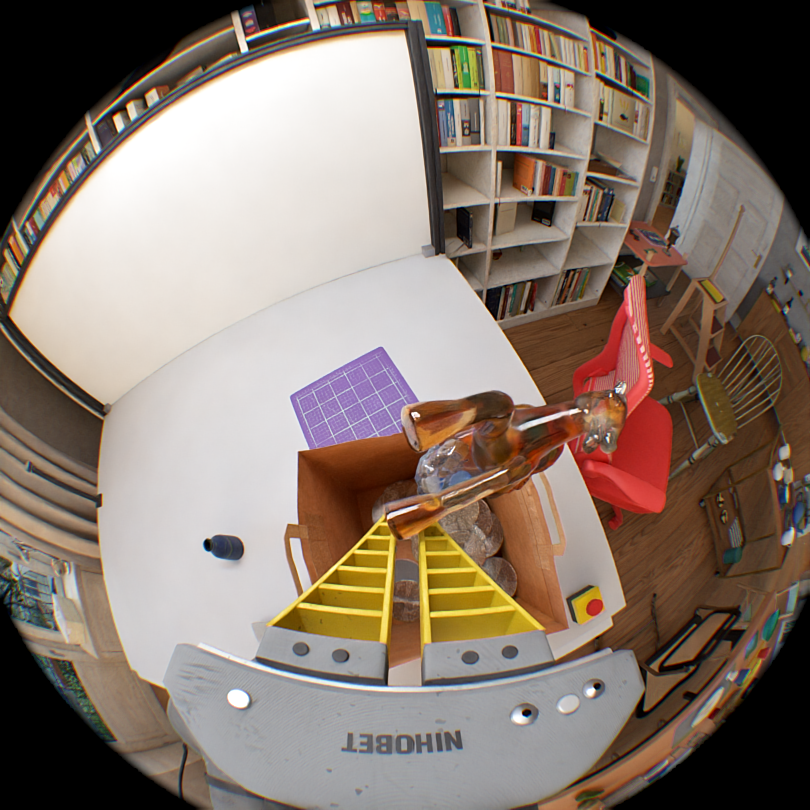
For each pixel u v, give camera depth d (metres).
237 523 0.677
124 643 0.473
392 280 0.962
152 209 0.444
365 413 0.761
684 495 1.156
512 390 0.744
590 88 0.335
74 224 0.242
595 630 0.466
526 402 0.726
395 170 0.679
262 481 0.718
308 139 0.502
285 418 0.786
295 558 0.630
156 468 0.776
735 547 0.735
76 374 0.685
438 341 0.831
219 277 0.792
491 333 0.824
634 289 0.519
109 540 0.672
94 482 1.133
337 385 0.806
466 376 0.775
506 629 0.076
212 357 0.934
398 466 0.585
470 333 0.831
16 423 0.400
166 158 0.329
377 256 0.972
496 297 1.479
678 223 1.613
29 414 0.599
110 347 0.733
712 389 0.953
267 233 0.736
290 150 0.515
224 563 0.632
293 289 0.974
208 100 0.233
